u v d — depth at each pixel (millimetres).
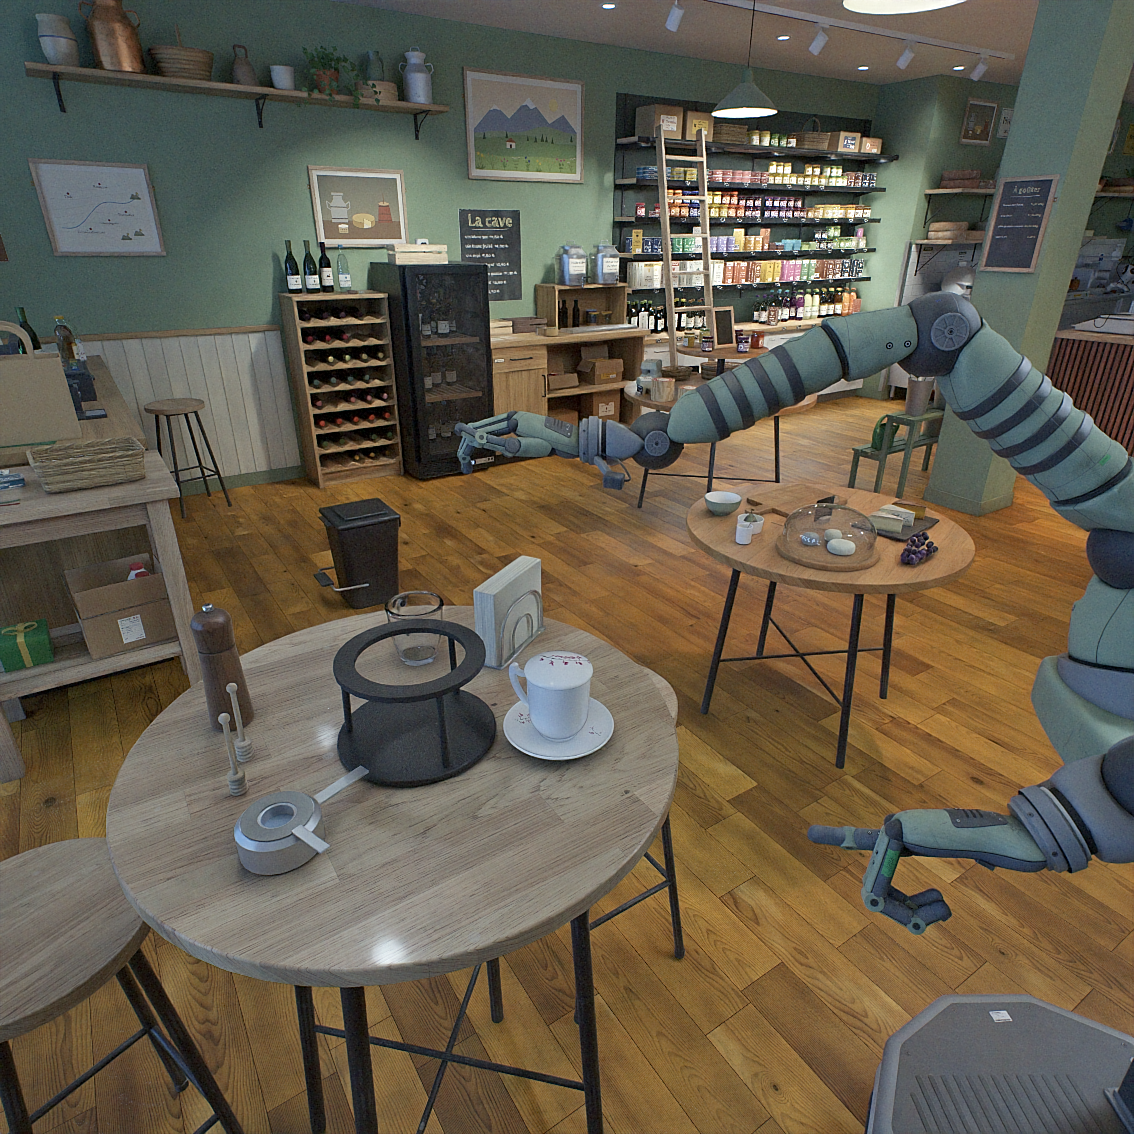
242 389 4839
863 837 662
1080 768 592
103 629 2462
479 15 4664
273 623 3319
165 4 4000
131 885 768
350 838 825
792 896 1975
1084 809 567
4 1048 985
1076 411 923
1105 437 932
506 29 4975
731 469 5461
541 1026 1655
